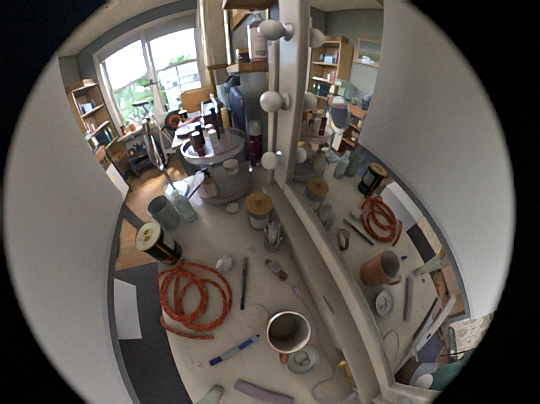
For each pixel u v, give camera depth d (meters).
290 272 0.349
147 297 0.713
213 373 0.193
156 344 0.526
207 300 0.305
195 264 0.355
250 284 0.334
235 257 0.378
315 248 0.339
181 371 0.183
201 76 1.495
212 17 0.275
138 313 0.632
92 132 0.917
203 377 0.182
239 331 0.265
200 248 0.394
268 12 0.153
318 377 0.176
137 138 1.730
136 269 0.826
